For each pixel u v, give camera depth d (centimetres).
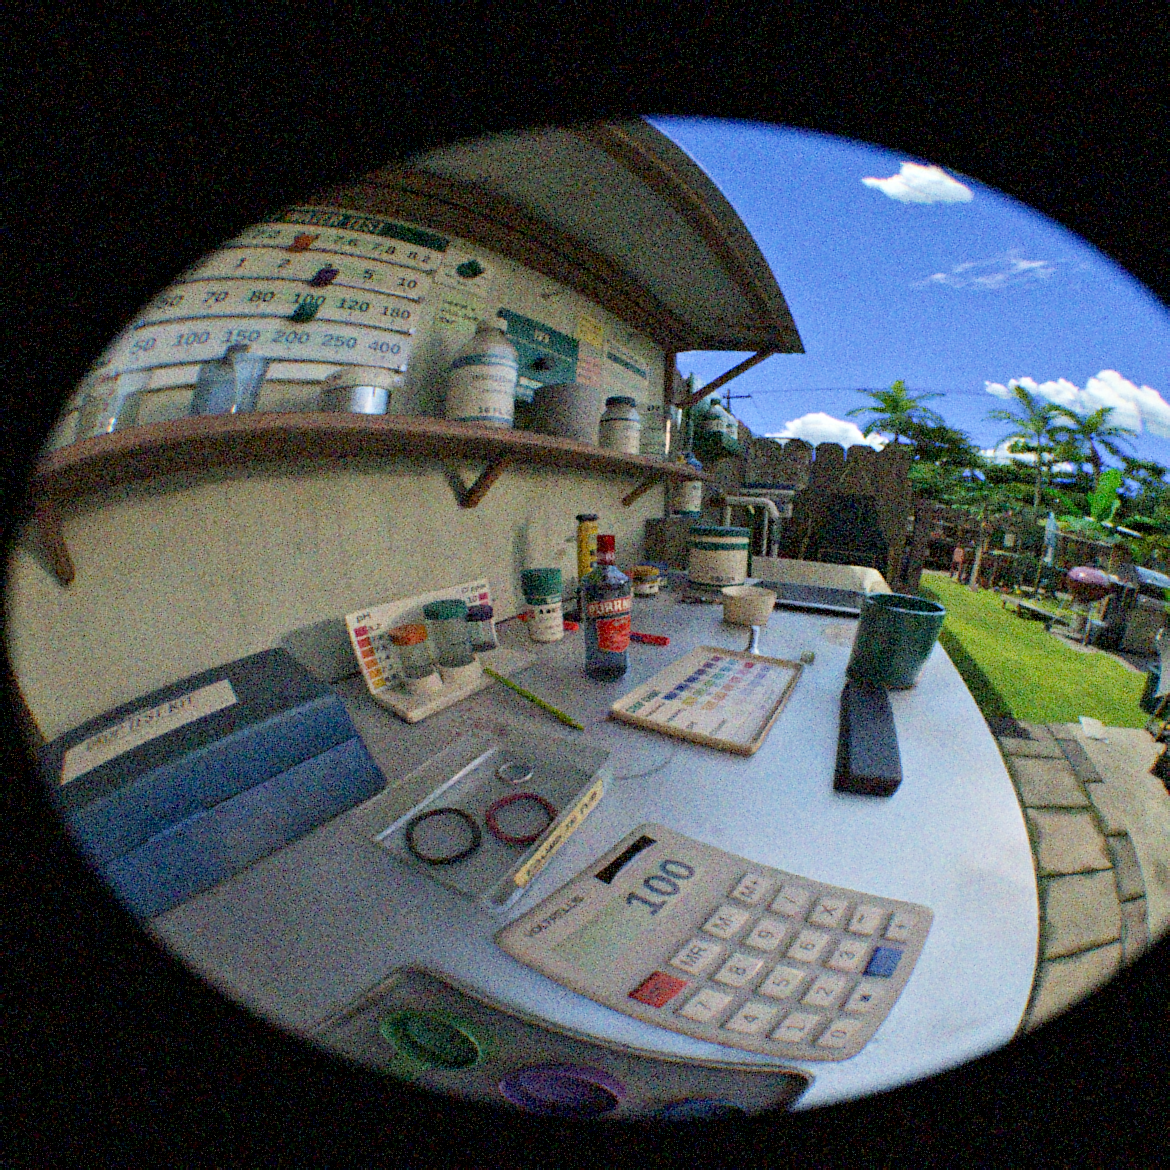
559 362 42.9
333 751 14.3
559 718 26.6
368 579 31.8
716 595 67.2
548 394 37.1
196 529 15.0
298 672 15.9
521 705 28.8
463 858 12.9
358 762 15.6
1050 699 153.6
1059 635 276.2
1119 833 45.9
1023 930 5.3
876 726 23.3
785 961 7.3
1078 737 113.0
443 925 9.0
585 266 29.9
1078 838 55.8
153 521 11.0
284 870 8.8
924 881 11.0
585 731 25.7
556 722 26.7
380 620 26.2
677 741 24.8
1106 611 261.6
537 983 6.7
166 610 13.8
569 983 6.3
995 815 14.2
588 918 9.6
